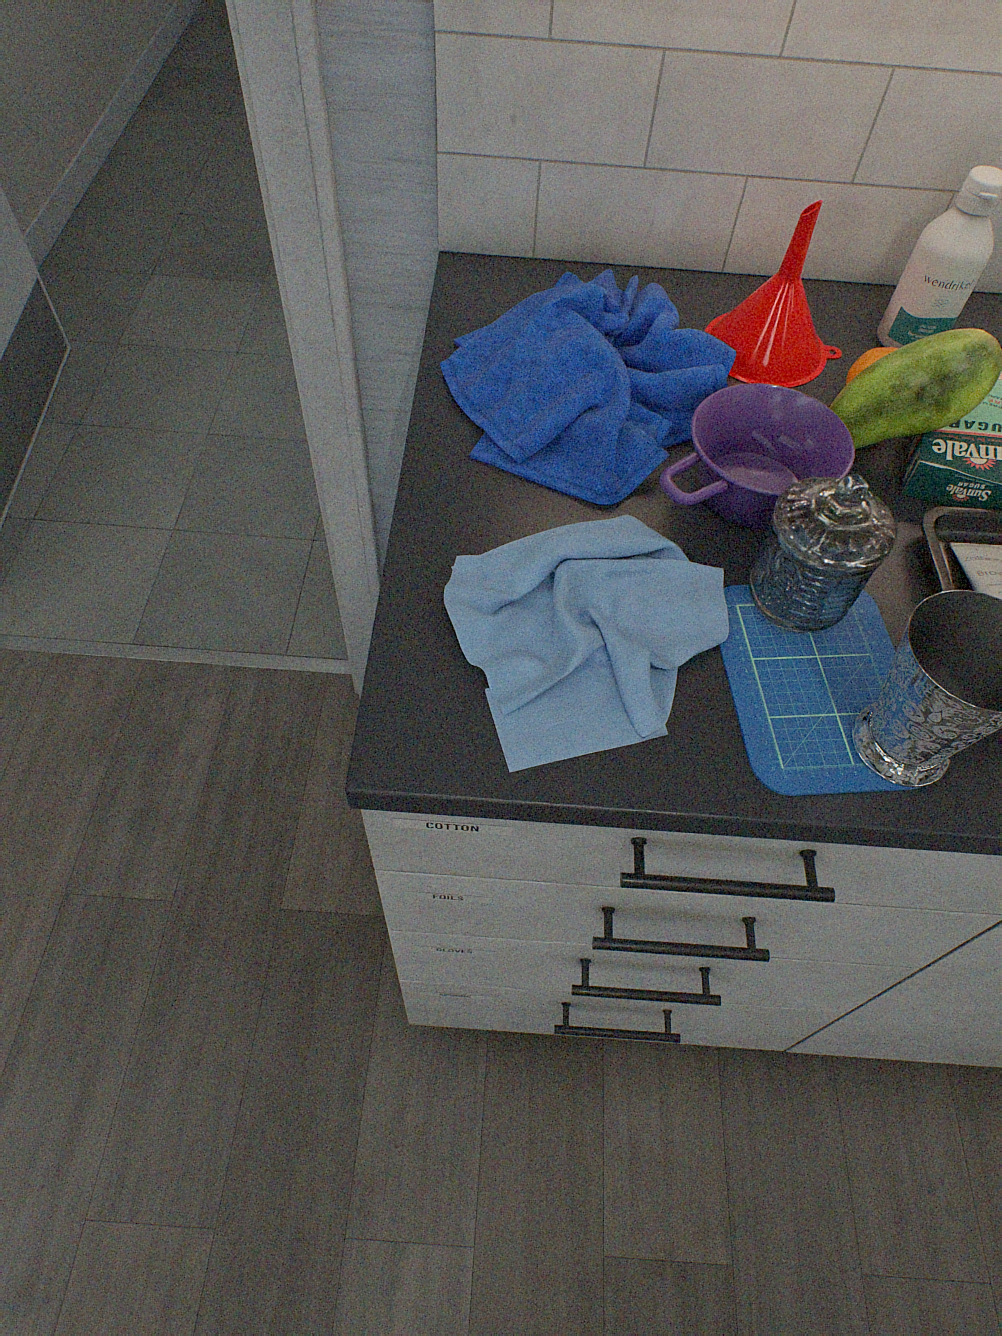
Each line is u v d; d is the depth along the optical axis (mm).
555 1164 1269
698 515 727
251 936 1429
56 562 1838
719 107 789
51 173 2443
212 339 2263
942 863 660
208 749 1613
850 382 749
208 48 3168
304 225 898
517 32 750
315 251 921
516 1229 1223
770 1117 1315
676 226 882
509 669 621
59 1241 1192
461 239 907
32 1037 1331
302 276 946
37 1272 1172
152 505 1938
